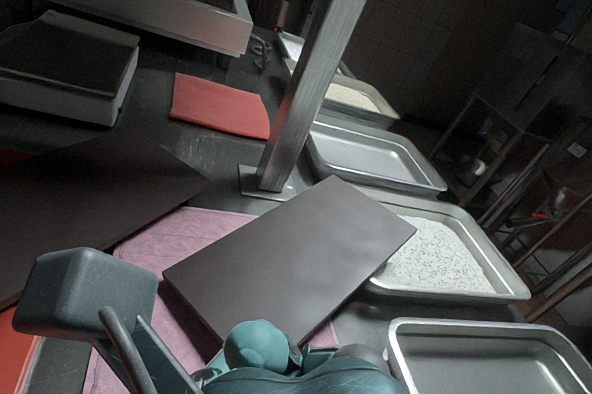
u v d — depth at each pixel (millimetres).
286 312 343
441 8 3051
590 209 1679
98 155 428
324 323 398
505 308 541
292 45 1191
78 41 569
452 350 432
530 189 2190
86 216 355
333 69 443
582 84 1760
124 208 380
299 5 2361
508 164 2482
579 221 2023
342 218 460
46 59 494
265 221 433
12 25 660
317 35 415
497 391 415
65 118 512
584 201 1609
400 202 610
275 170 524
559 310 2043
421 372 397
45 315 75
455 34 3219
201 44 805
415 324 389
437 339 415
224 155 584
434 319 403
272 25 2400
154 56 779
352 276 389
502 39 3332
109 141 455
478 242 604
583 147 1609
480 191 2358
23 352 266
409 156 801
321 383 100
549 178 1742
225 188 521
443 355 425
